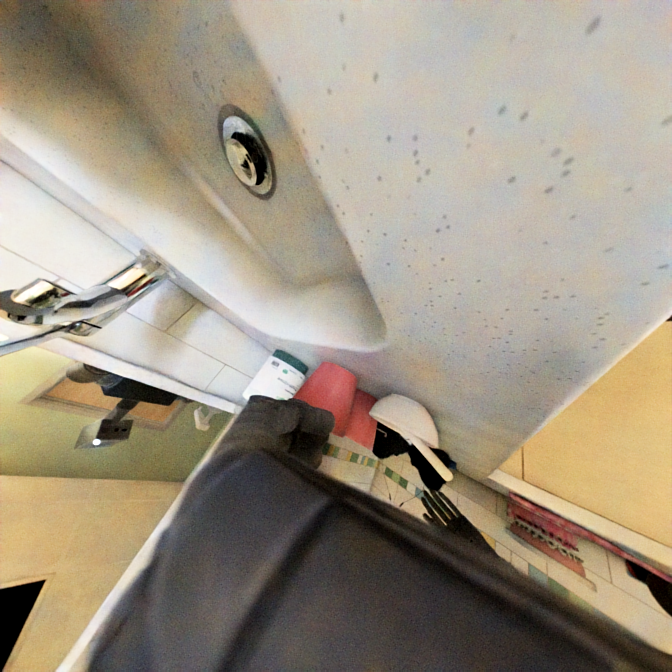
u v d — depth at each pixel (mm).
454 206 52
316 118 50
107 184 206
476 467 492
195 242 268
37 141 174
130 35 155
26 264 242
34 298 128
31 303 128
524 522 643
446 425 267
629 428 487
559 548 548
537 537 585
